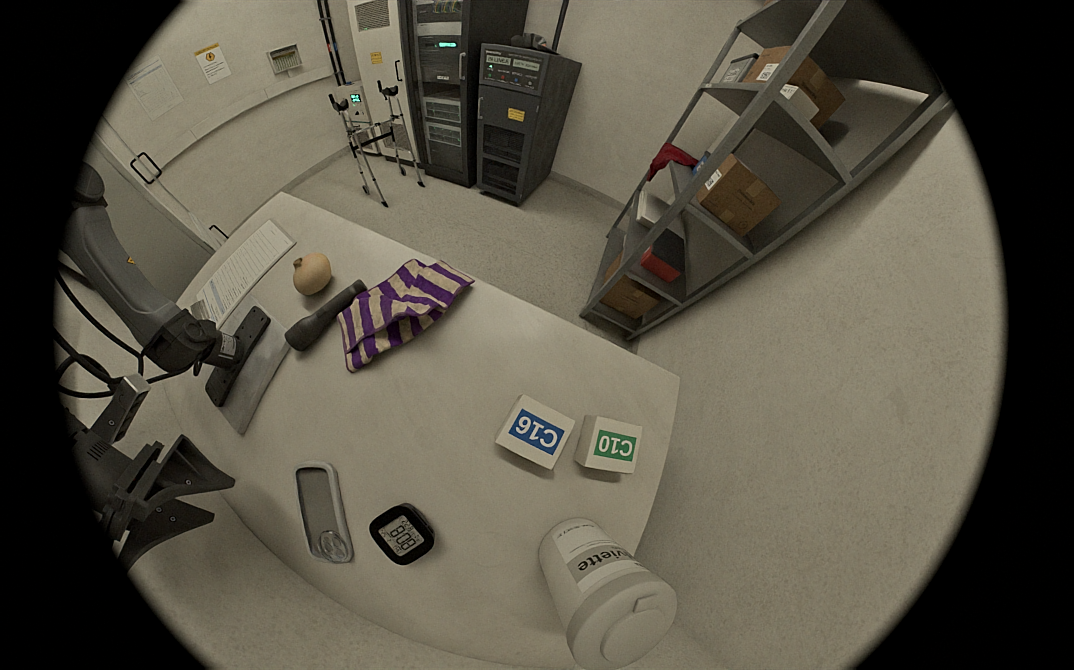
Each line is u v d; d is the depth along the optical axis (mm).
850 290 230
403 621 120
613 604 88
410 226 1466
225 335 166
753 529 240
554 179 2114
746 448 386
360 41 651
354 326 270
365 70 885
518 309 371
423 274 325
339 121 1424
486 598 168
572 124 1530
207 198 598
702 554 301
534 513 241
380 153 1823
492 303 366
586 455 254
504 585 182
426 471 238
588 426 288
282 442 188
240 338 200
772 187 542
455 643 117
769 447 325
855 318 210
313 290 270
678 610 224
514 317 363
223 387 160
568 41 903
